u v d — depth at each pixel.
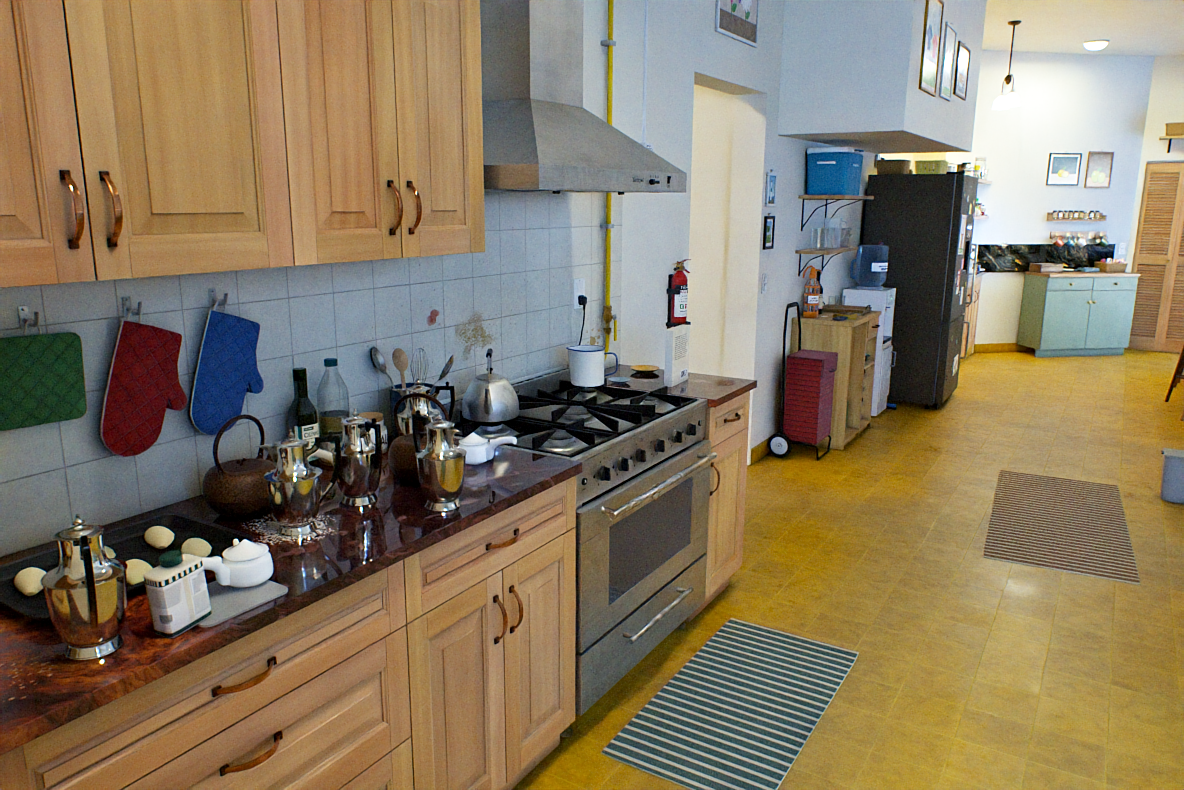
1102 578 3.756
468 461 2.315
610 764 2.503
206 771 1.459
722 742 2.598
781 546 4.092
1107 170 9.180
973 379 7.979
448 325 2.781
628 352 3.845
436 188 2.173
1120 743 2.613
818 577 3.756
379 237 2.027
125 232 1.513
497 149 2.399
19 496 1.732
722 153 5.126
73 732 1.254
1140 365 8.712
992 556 3.978
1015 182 9.043
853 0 4.728
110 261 1.497
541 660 2.343
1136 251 9.439
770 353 5.441
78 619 1.307
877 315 5.994
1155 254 9.359
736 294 5.191
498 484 2.173
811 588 3.649
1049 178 9.088
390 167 2.030
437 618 1.938
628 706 2.791
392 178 2.039
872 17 4.693
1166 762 2.525
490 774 2.198
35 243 1.394
